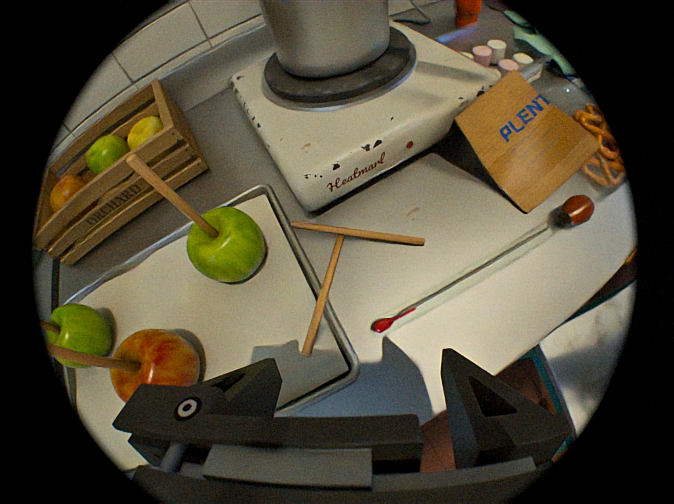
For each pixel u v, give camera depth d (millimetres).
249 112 312
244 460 57
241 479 53
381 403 212
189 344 232
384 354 229
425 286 247
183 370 208
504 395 84
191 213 208
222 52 419
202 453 66
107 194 397
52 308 334
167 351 203
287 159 258
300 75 284
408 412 206
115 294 308
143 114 409
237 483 54
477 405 83
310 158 252
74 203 291
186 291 289
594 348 299
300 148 261
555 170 245
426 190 293
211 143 405
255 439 59
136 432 64
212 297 280
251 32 415
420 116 254
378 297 251
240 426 63
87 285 304
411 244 268
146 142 297
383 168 280
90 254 356
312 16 219
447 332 226
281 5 215
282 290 265
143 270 311
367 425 59
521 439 69
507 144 261
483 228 261
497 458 71
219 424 64
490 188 279
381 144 253
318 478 52
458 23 427
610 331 301
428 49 302
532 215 257
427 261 257
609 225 234
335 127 265
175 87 425
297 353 239
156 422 65
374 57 271
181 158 337
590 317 317
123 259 336
